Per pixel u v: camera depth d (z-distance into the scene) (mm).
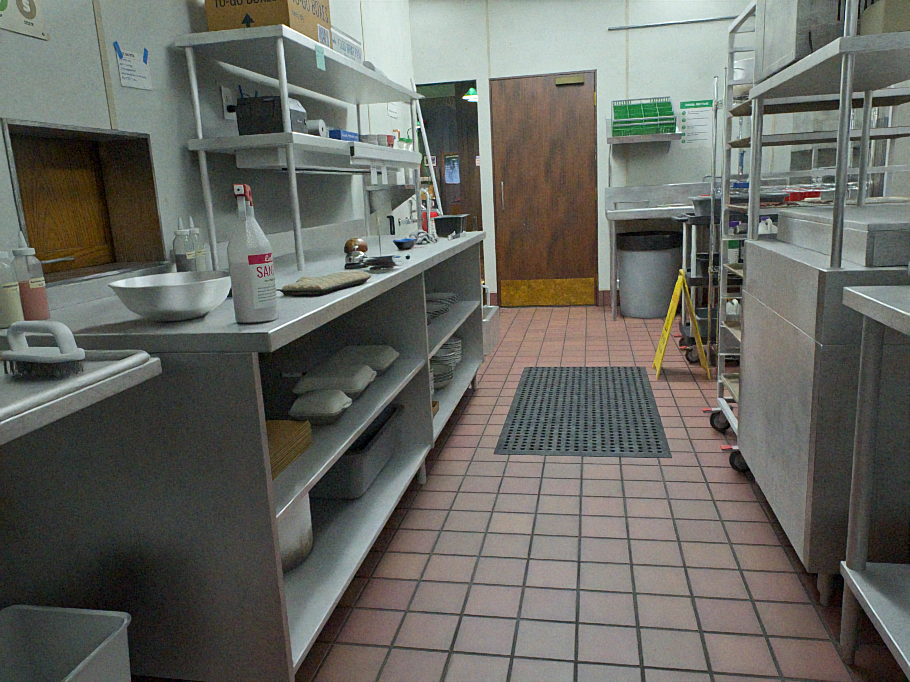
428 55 6413
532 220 6559
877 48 1533
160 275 1590
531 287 6696
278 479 1612
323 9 2574
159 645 1497
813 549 1800
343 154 2965
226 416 1345
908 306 1285
